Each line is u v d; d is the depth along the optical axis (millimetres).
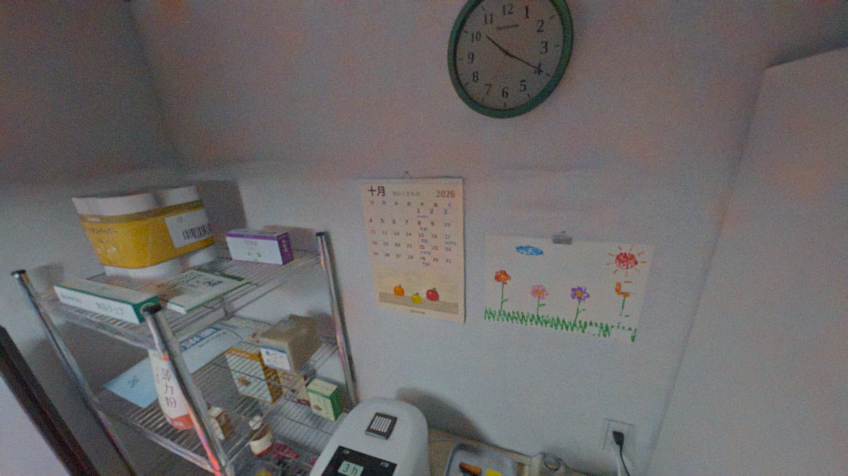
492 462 912
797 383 374
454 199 729
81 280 679
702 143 535
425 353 944
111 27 852
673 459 667
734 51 481
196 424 576
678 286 627
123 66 886
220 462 621
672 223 592
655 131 552
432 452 951
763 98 468
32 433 648
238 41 795
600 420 804
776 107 440
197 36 836
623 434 784
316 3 689
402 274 862
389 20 647
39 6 712
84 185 824
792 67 414
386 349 999
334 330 1059
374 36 669
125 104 897
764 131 463
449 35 617
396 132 728
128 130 909
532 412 875
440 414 1016
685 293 627
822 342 345
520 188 671
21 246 719
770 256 435
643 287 648
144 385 793
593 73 555
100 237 717
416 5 619
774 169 438
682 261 609
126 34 886
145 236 721
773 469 397
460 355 897
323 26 702
